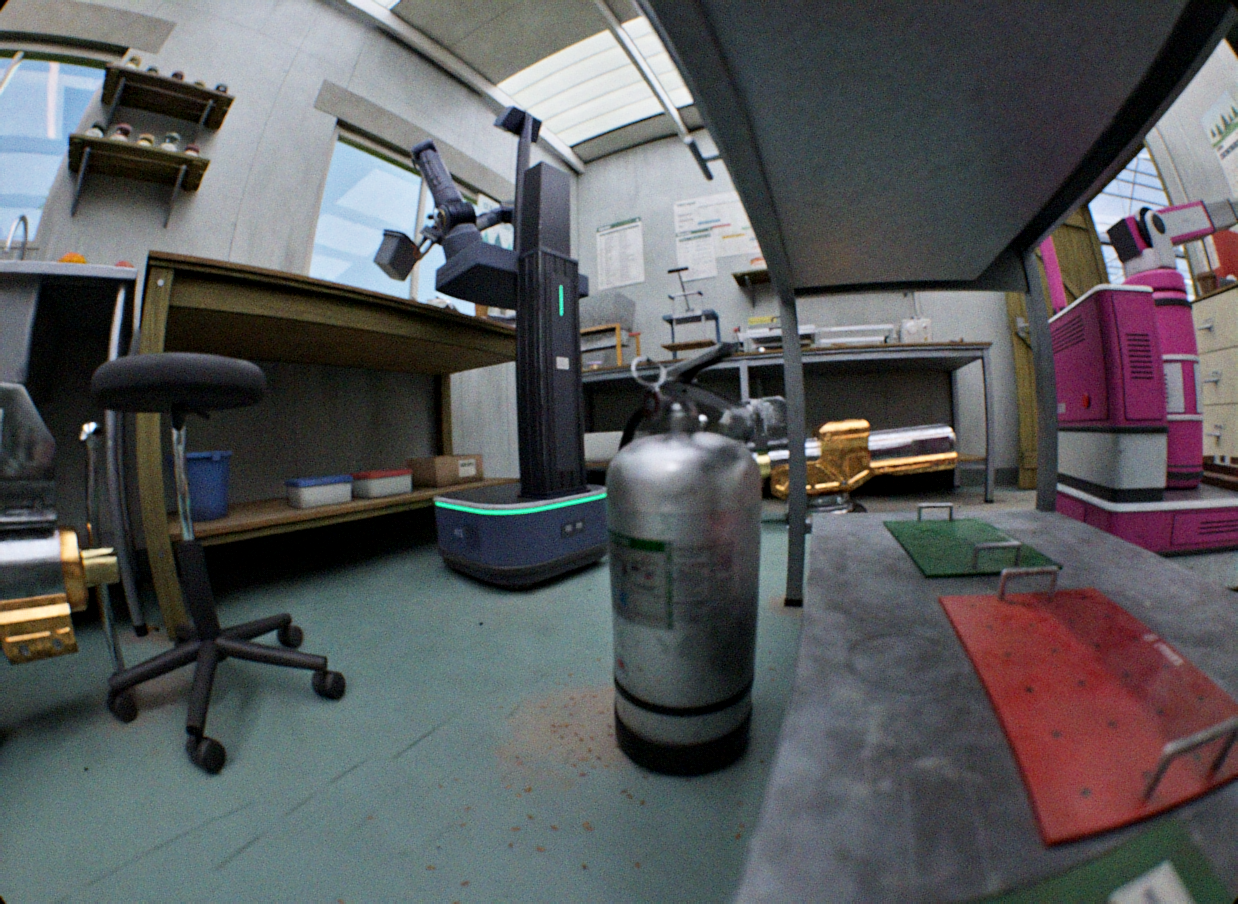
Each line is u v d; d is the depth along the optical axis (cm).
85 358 59.6
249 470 123.1
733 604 40.6
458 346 149.1
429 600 101.3
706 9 19.0
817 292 84.1
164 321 55.5
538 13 160.7
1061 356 67.2
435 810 33.9
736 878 25.2
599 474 347.9
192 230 89.9
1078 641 19.4
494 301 137.0
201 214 91.5
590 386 299.0
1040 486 63.2
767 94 28.2
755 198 44.0
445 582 116.3
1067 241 155.3
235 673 51.6
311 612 85.5
